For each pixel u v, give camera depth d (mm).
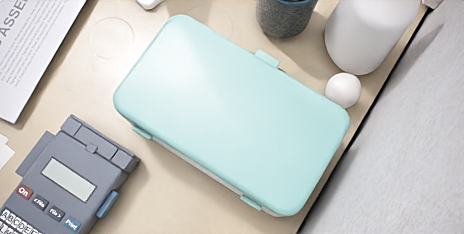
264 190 411
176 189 504
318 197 538
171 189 504
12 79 517
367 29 430
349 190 397
